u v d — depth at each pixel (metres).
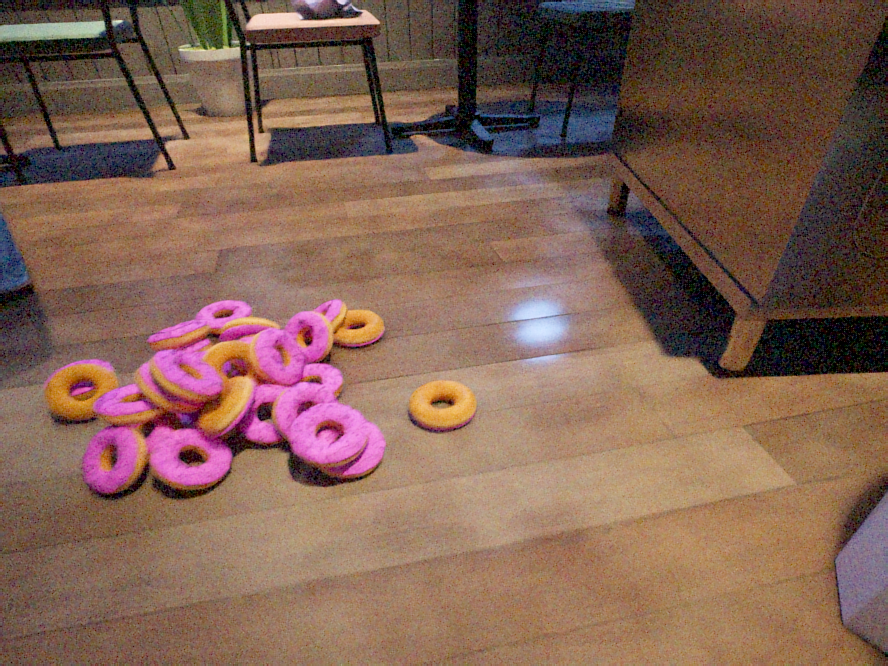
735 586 0.651
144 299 1.222
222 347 0.872
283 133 2.297
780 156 0.769
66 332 1.120
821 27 0.680
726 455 0.819
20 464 0.830
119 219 1.592
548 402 0.925
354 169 1.904
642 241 1.408
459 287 1.237
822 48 0.679
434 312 1.155
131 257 1.391
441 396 0.914
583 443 0.846
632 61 1.298
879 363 0.987
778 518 0.727
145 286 1.269
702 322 1.106
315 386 0.856
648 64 1.207
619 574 0.668
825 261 0.784
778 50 0.763
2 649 0.607
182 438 0.791
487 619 0.626
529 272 1.287
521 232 1.464
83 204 1.696
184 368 0.813
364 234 1.473
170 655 0.599
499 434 0.865
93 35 1.659
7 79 2.572
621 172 1.390
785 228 0.765
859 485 0.768
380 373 0.995
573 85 2.060
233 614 0.636
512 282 1.250
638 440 0.848
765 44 0.792
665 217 1.142
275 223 1.545
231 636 0.615
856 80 0.628
